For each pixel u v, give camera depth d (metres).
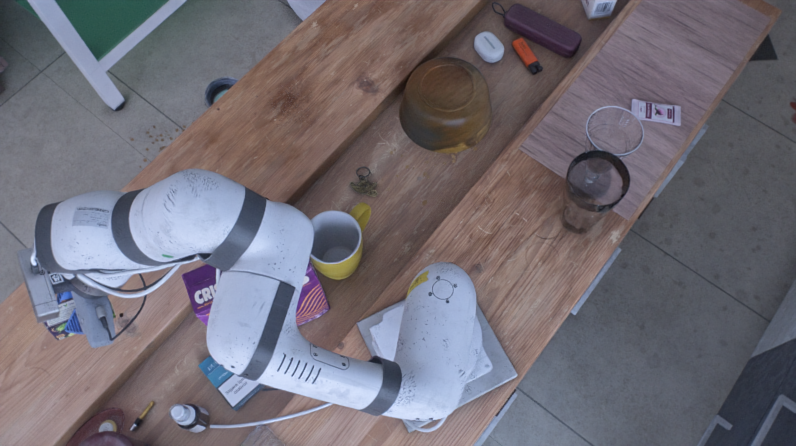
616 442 1.687
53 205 0.685
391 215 1.089
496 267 1.010
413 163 1.129
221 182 0.597
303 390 0.613
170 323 0.989
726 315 1.819
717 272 1.872
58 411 0.934
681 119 1.112
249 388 0.954
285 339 0.598
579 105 1.128
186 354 1.000
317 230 1.003
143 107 2.160
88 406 0.937
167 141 2.102
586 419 1.713
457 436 0.908
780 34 2.222
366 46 1.193
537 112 1.125
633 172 1.071
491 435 1.703
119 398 0.974
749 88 2.132
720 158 2.026
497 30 1.245
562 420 1.714
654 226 1.936
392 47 1.191
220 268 0.615
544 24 1.211
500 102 1.177
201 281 0.824
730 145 2.045
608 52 1.174
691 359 1.771
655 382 1.748
